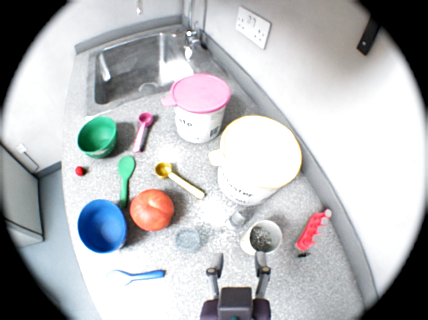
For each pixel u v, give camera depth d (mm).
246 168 334
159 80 859
